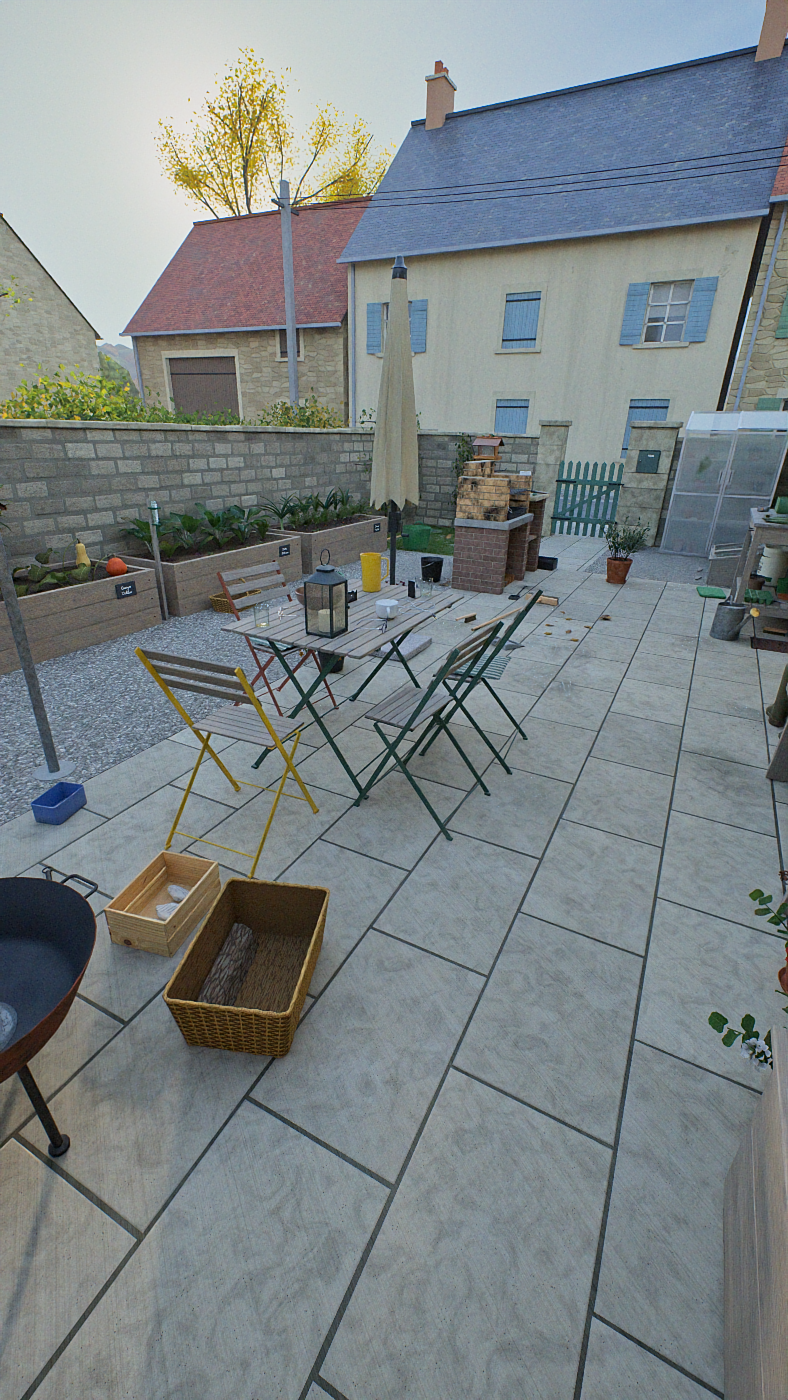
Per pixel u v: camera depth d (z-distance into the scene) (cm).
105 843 236.1
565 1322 113.3
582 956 190.7
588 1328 112.8
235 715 241.2
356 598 299.8
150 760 294.7
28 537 467.5
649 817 261.3
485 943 194.6
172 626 490.3
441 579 670.8
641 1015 172.1
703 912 210.2
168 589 507.8
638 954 192.4
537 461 933.8
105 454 509.6
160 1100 147.5
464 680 259.4
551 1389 105.7
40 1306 113.9
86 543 511.4
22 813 252.7
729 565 661.8
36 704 266.6
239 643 456.3
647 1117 146.7
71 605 421.3
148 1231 124.3
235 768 289.9
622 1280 119.0
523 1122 144.8
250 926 195.1
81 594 426.3
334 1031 165.0
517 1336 111.5
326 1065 156.3
